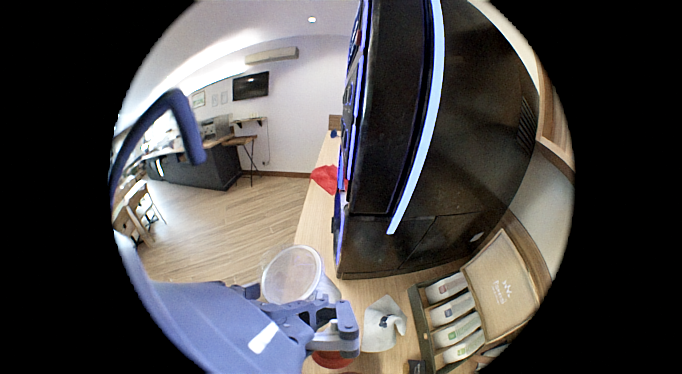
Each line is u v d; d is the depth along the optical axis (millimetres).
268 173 2501
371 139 138
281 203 1924
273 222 1601
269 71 1551
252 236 1360
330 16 820
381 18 67
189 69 927
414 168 155
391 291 312
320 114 2004
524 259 115
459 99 107
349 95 172
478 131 125
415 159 150
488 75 78
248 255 1144
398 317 194
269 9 499
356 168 159
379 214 206
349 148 183
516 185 186
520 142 120
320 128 2124
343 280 343
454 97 107
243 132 2046
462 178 166
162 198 1313
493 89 87
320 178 797
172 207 1273
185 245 904
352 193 178
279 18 725
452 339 109
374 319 218
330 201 652
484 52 58
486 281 183
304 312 75
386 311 253
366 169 157
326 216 566
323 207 612
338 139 1658
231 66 1349
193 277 660
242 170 2435
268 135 2126
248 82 1548
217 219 1428
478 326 96
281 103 1863
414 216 202
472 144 136
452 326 143
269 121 2000
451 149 142
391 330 176
